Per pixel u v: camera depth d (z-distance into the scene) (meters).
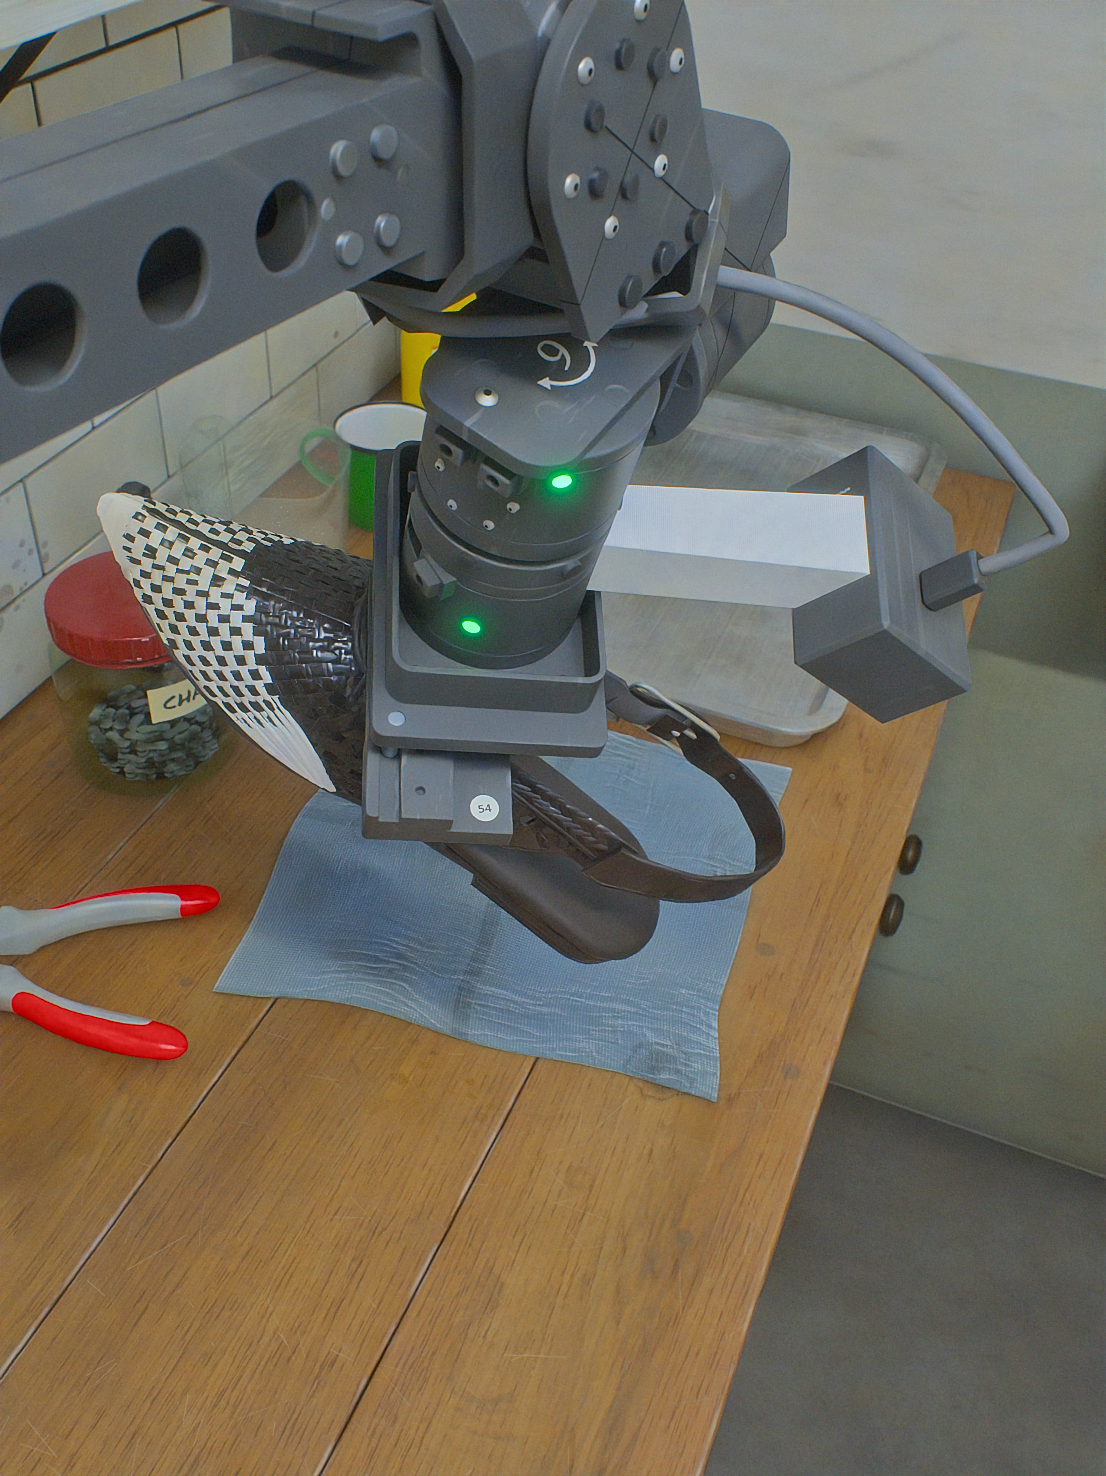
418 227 0.277
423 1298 0.672
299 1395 0.635
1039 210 1.162
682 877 0.494
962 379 1.266
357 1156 0.730
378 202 0.265
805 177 1.218
